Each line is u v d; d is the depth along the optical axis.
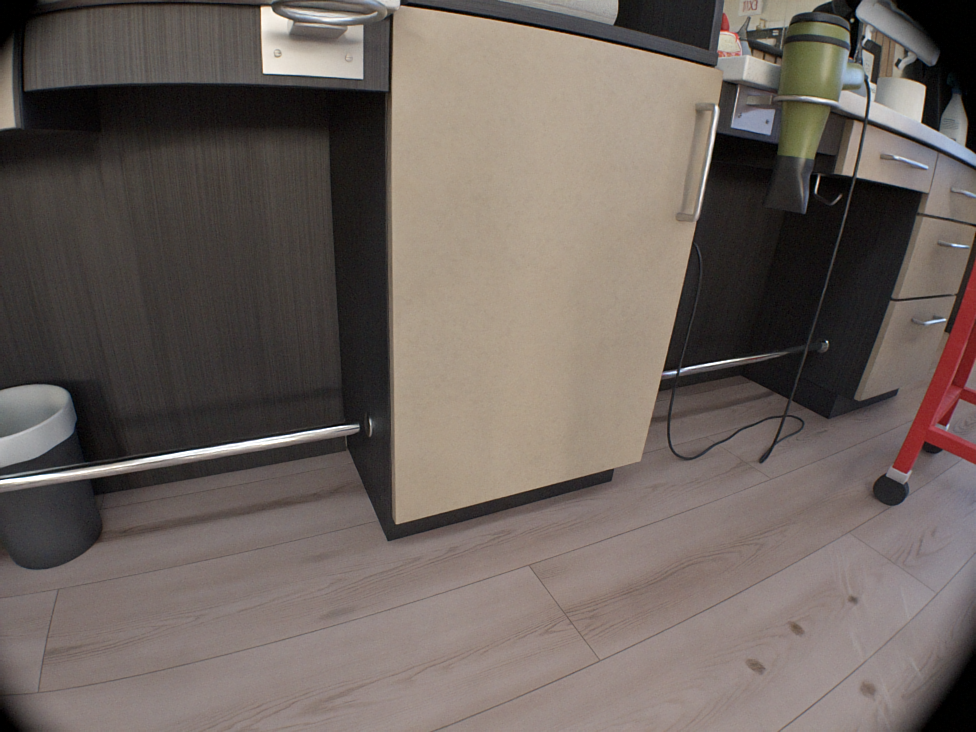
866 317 1.218
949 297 1.301
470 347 0.690
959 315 0.818
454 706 0.597
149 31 0.400
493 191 0.608
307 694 0.597
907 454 0.942
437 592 0.763
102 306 0.783
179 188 0.763
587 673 0.646
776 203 0.710
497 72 0.549
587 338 0.774
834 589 0.783
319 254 0.903
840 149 0.843
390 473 0.748
